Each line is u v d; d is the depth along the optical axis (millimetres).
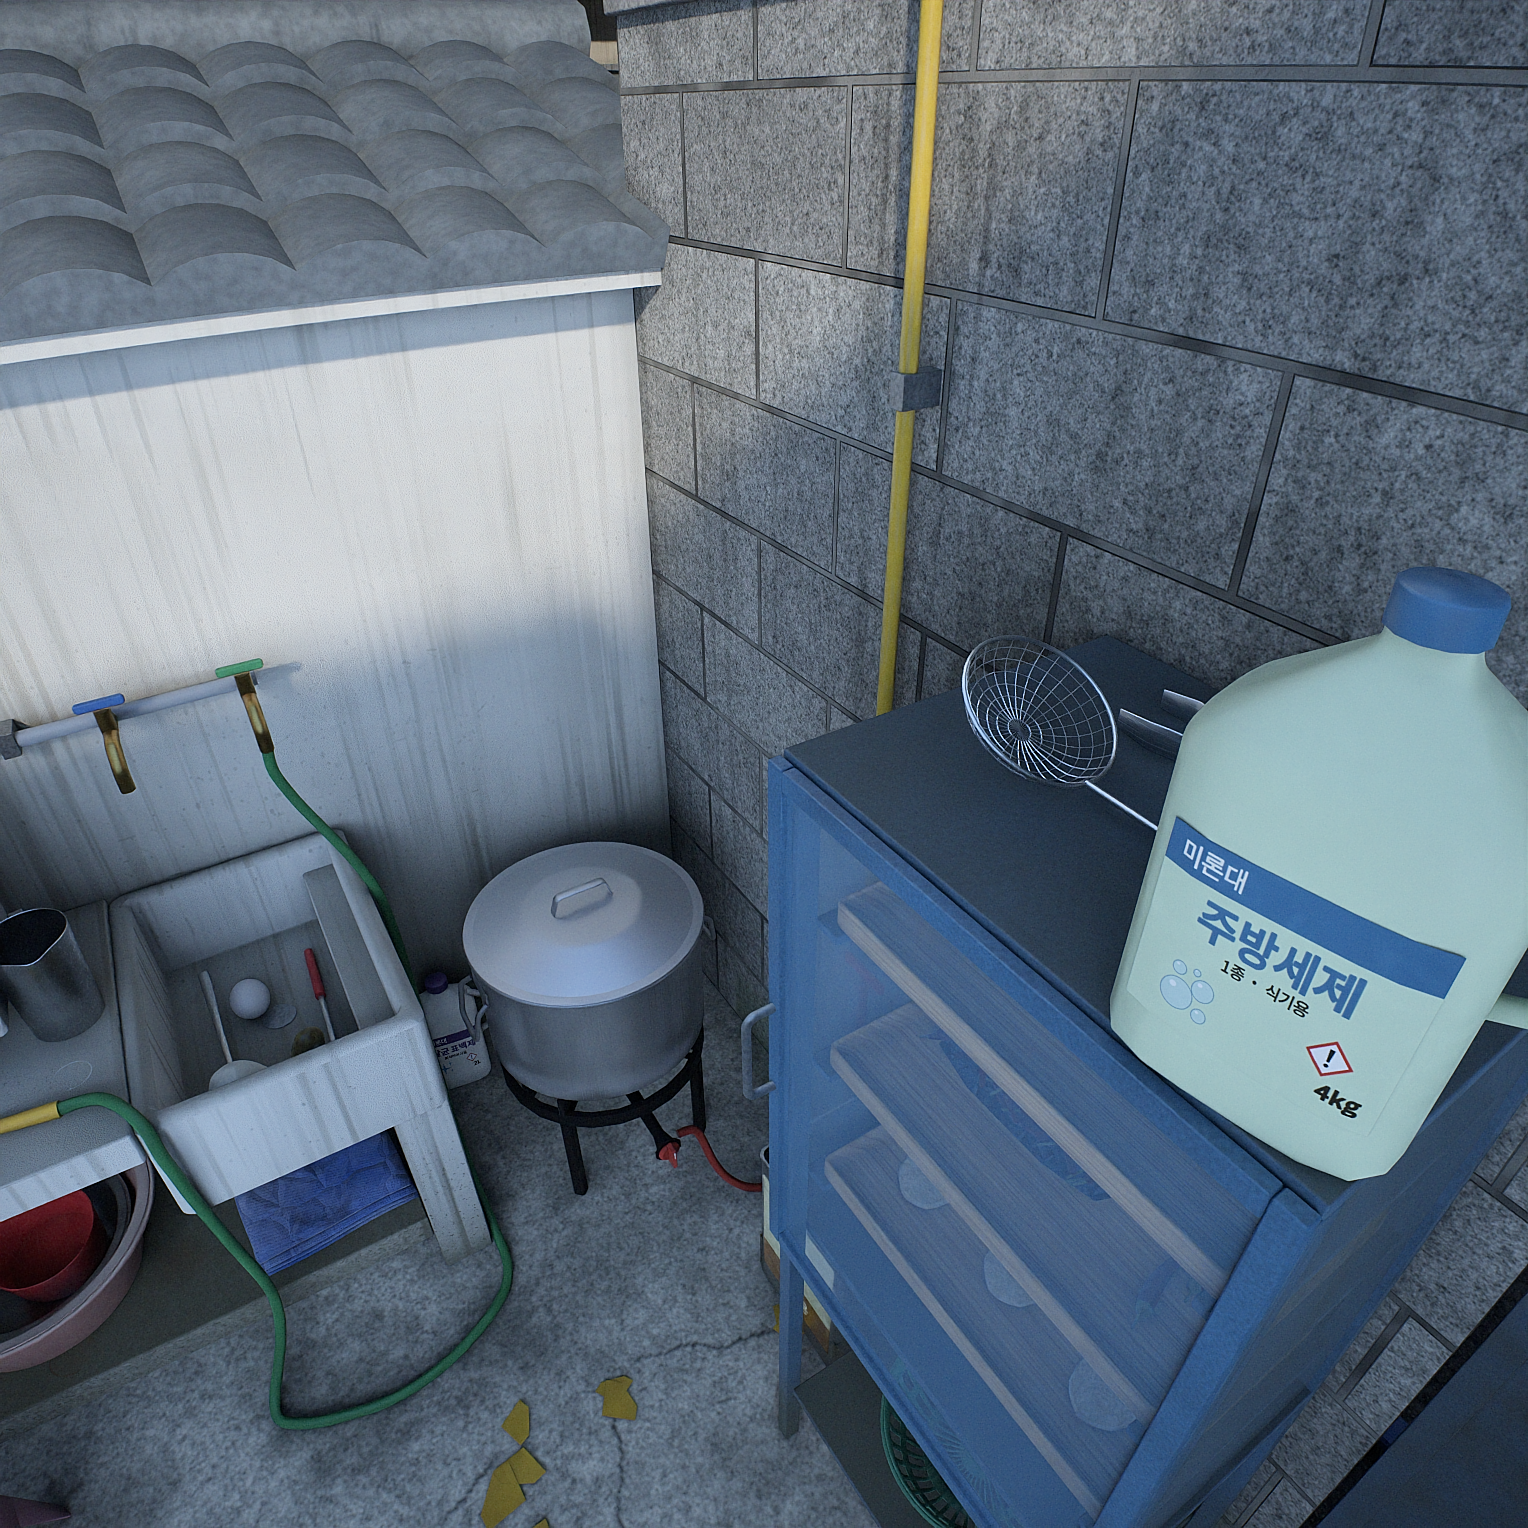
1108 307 885
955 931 661
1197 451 855
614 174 1556
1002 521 1086
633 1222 1863
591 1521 1447
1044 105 872
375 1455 1518
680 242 1475
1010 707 820
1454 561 701
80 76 1424
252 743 1667
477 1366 1638
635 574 1921
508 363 1599
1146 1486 663
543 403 1663
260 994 1623
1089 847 715
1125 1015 553
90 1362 1494
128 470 1377
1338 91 665
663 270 1544
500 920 1722
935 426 1130
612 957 1646
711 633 1795
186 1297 1588
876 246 1118
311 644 1643
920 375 1078
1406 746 398
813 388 1306
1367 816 401
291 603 1593
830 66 1087
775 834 852
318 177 1333
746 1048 978
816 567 1433
